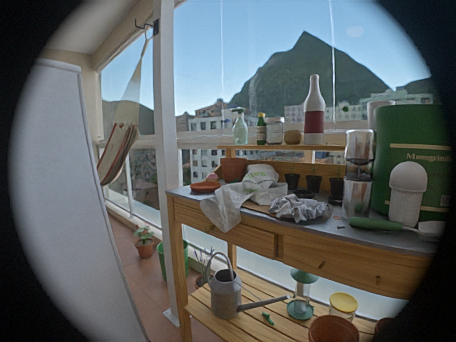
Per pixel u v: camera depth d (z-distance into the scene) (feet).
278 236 1.835
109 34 7.553
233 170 3.048
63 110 2.179
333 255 1.407
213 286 2.742
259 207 1.925
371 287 1.239
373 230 1.356
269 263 5.474
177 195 2.544
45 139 1.948
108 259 2.439
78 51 8.614
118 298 2.431
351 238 1.277
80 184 2.280
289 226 1.575
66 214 2.059
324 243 1.444
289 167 2.896
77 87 2.377
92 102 9.602
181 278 2.874
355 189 1.517
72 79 2.313
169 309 3.811
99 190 2.509
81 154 2.347
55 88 2.090
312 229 1.454
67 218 2.061
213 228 2.191
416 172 1.197
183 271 2.898
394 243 1.142
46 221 1.835
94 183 2.461
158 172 3.292
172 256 2.849
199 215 2.346
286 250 1.662
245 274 3.764
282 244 1.747
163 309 3.824
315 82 2.435
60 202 2.019
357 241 1.253
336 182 2.233
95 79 9.572
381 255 1.191
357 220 1.410
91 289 2.127
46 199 1.878
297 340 2.292
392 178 1.340
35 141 1.837
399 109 1.406
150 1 5.309
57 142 2.078
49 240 1.822
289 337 2.369
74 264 2.019
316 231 1.435
